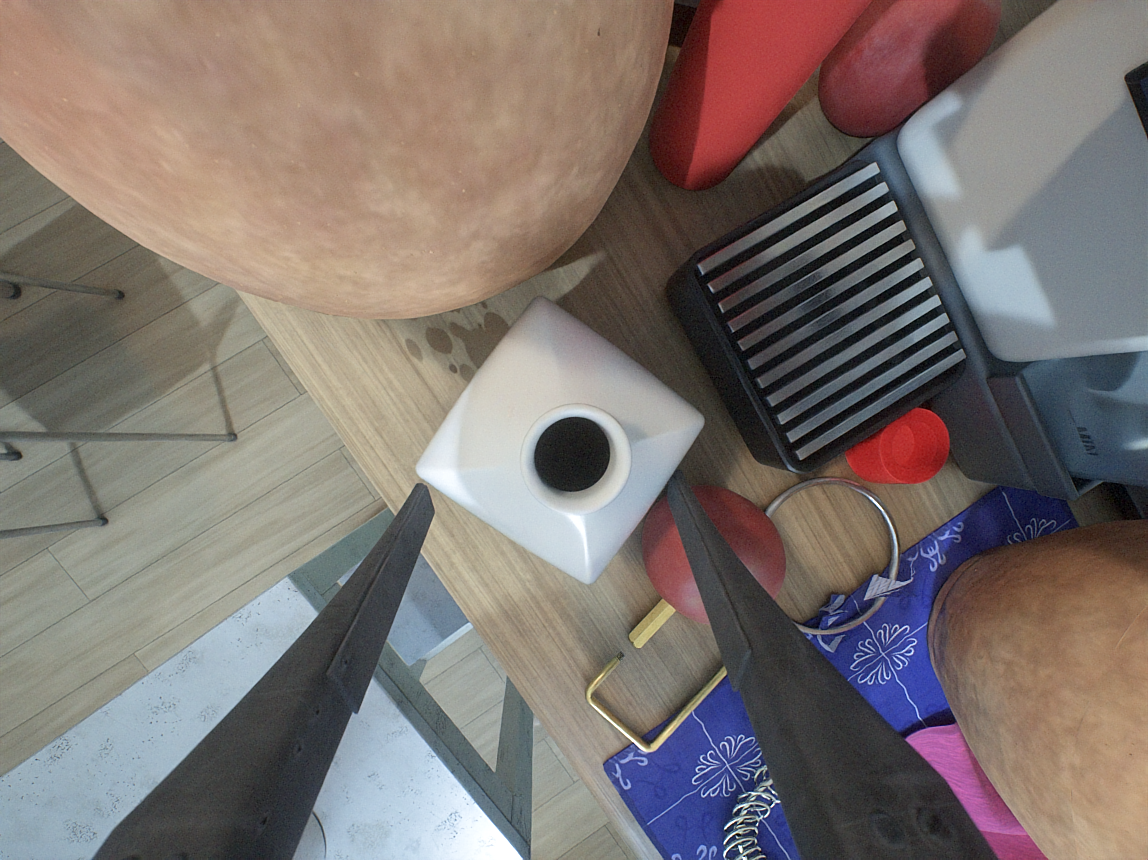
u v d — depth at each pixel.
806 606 0.244
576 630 0.229
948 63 0.174
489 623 0.224
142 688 0.337
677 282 0.194
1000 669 0.182
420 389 0.213
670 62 0.218
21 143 0.080
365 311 0.117
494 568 0.223
